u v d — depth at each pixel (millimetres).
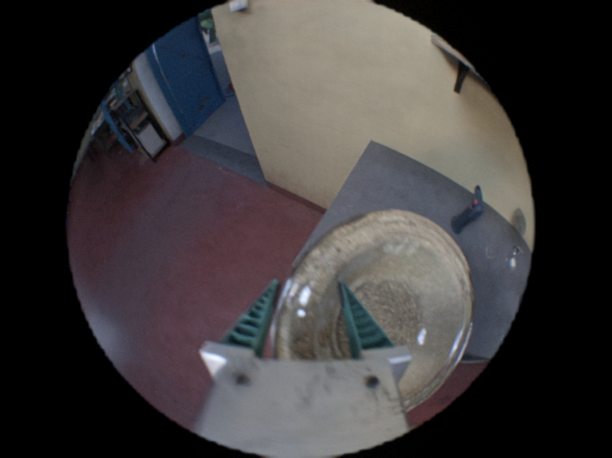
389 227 198
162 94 1524
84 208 1986
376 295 221
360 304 150
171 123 1846
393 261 219
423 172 658
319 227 601
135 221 1682
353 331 121
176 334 1206
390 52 403
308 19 410
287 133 989
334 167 1018
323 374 70
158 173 1929
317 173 1143
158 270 1436
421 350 199
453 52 160
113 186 2004
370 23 339
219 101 2292
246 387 62
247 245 1469
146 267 1455
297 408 54
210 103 2171
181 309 1291
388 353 91
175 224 1609
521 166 324
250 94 864
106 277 1435
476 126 409
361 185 652
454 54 164
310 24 429
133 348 1127
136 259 1497
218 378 64
